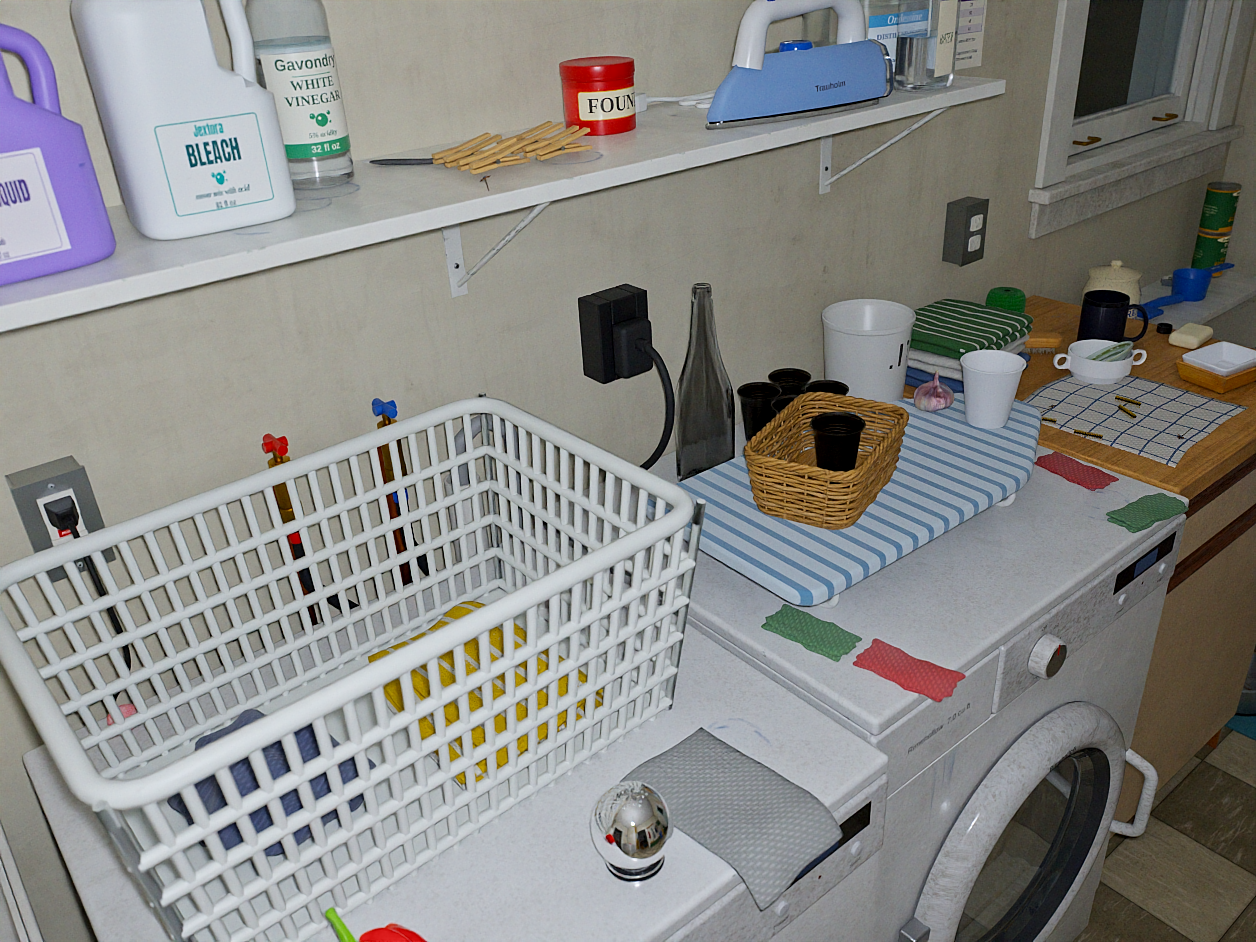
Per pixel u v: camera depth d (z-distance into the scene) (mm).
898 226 1882
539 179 1061
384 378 1320
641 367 1486
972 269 2081
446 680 1151
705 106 1382
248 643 1135
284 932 899
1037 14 1930
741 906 961
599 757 1072
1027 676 1305
